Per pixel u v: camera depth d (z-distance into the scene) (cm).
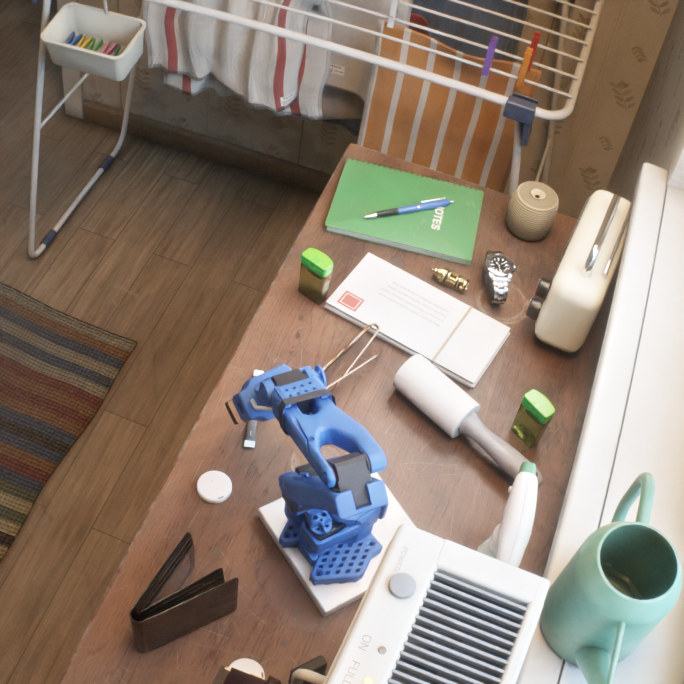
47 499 206.2
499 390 129.0
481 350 131.0
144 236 254.7
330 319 133.1
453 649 80.4
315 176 266.3
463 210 146.9
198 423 121.1
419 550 81.6
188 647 103.5
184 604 97.7
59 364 226.8
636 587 92.5
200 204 263.7
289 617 107.0
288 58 181.2
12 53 297.0
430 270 140.4
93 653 101.6
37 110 201.5
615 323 116.8
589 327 127.6
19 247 248.2
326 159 262.2
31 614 189.9
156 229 256.6
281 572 110.2
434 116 182.2
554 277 126.8
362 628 76.9
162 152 274.7
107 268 246.9
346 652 75.5
